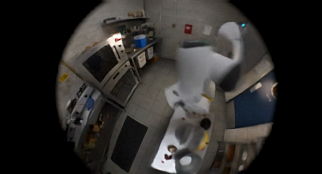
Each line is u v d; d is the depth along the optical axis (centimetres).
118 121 117.0
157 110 138.7
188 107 27.0
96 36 38.9
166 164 26.7
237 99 99.1
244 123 55.9
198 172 54.8
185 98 17.6
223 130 105.2
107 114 99.9
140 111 135.5
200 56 8.9
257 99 39.3
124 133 104.1
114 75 78.7
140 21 102.6
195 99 18.2
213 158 69.4
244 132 45.7
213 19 60.3
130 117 126.0
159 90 164.3
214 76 13.9
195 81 13.1
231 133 77.1
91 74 38.7
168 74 193.4
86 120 33.9
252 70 51.6
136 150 87.1
